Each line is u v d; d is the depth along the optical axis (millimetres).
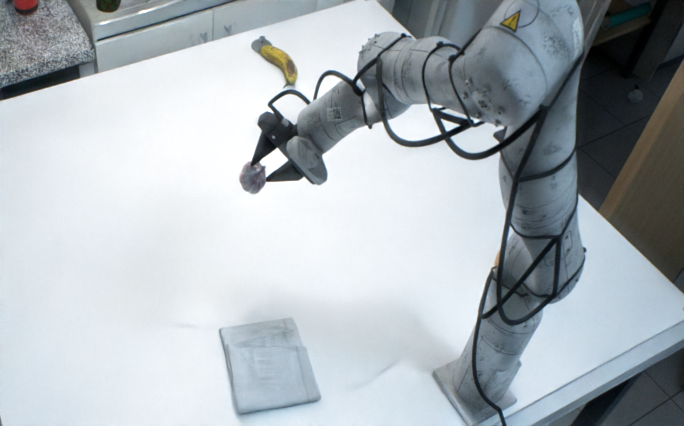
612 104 3098
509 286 1026
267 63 1831
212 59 1840
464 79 654
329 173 1561
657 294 1350
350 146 1621
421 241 1432
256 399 1175
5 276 1359
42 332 1276
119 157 1586
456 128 718
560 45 600
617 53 3301
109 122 1667
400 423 1167
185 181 1538
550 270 896
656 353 1266
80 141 1621
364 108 958
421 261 1397
